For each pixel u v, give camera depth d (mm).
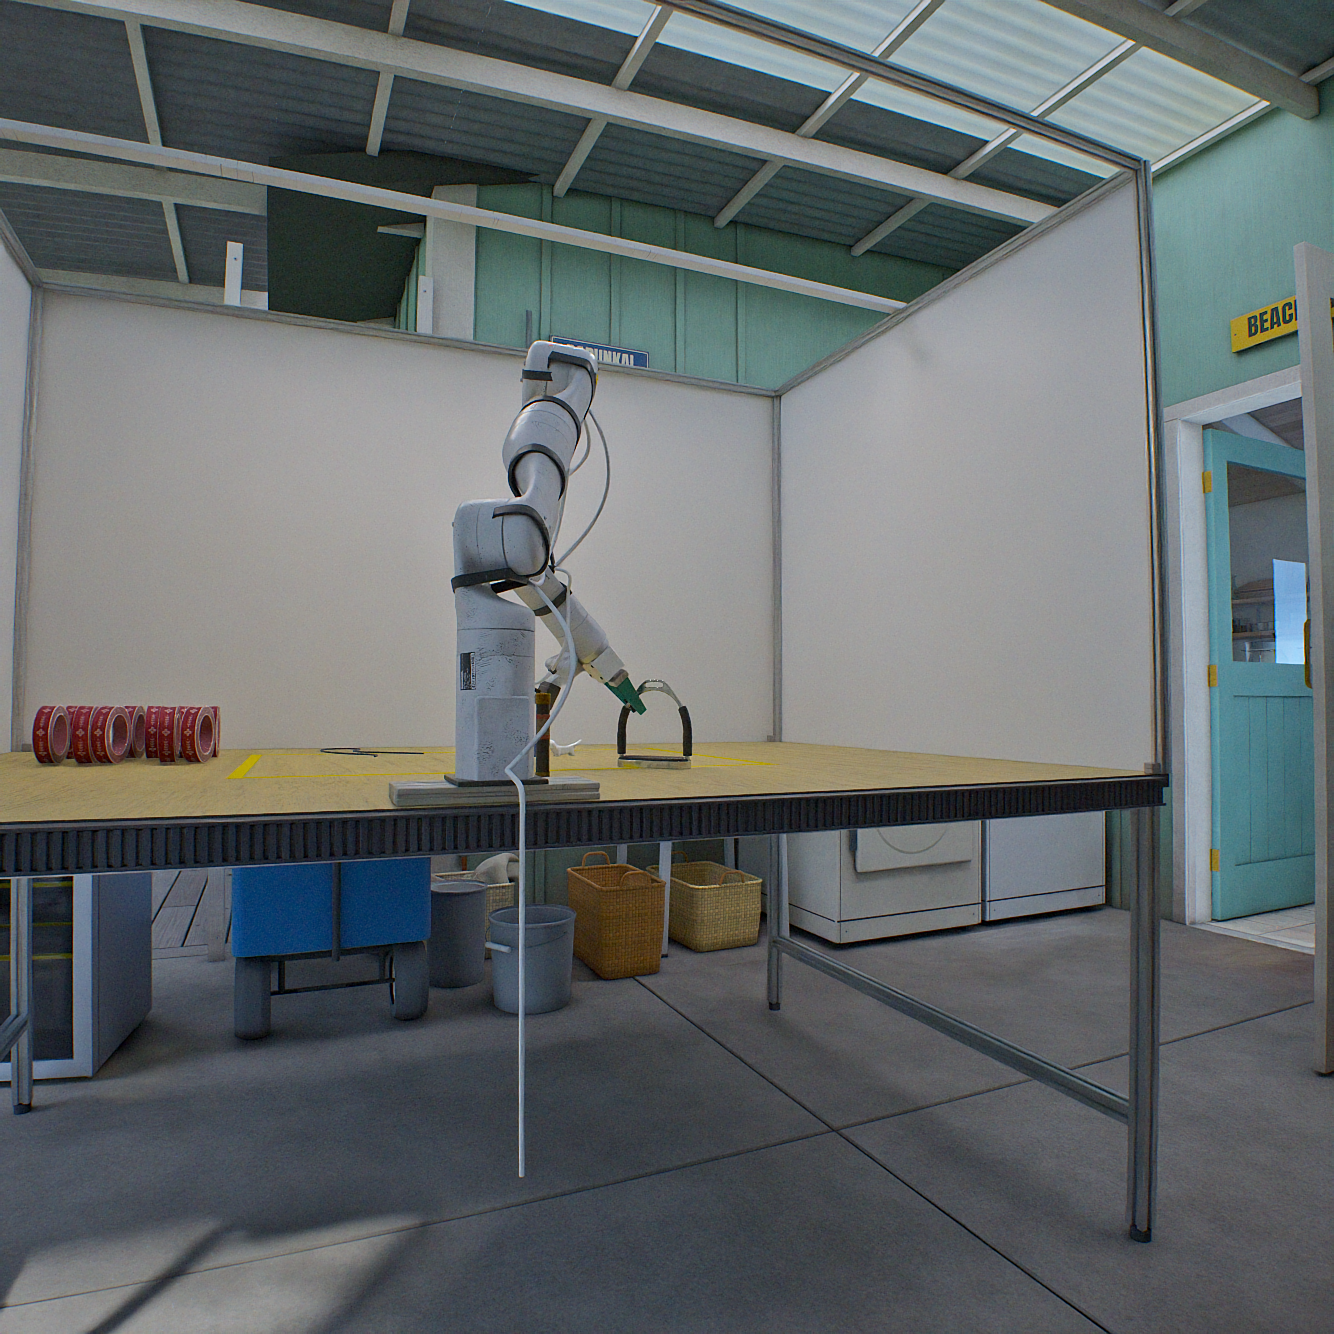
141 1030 2260
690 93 3008
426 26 2628
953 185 3514
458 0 2525
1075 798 1273
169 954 2957
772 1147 1704
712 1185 1565
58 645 1865
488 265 3438
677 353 3758
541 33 2693
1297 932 3244
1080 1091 1498
